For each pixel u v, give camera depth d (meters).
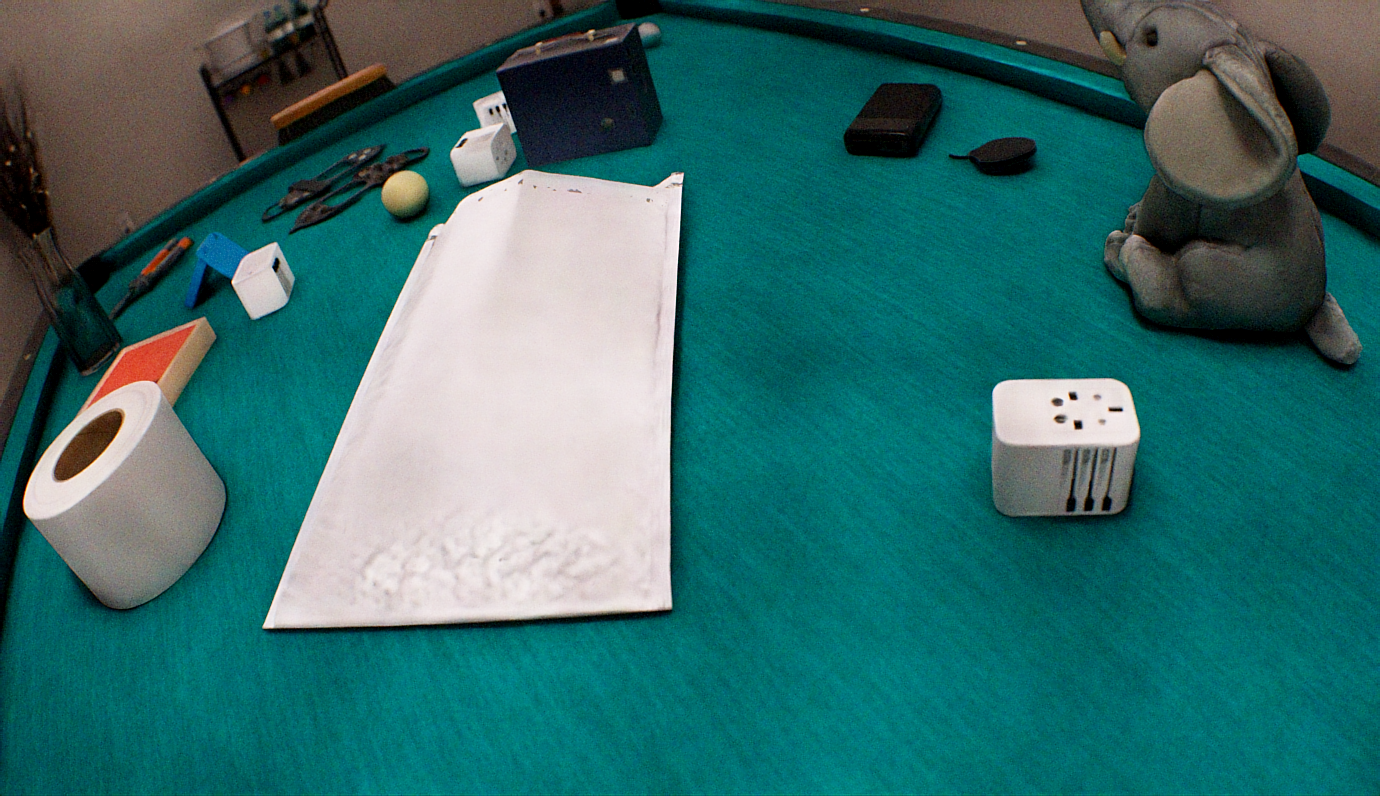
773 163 0.800
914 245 0.633
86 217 3.402
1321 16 1.104
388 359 0.587
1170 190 0.450
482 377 0.512
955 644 0.375
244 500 0.594
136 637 0.506
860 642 0.389
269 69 3.265
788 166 0.787
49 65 2.855
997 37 0.884
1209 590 0.352
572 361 0.535
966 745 0.335
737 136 0.873
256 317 0.839
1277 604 0.331
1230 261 0.430
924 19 0.984
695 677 0.397
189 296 0.920
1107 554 0.386
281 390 0.704
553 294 0.574
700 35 1.256
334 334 0.756
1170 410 0.444
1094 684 0.337
